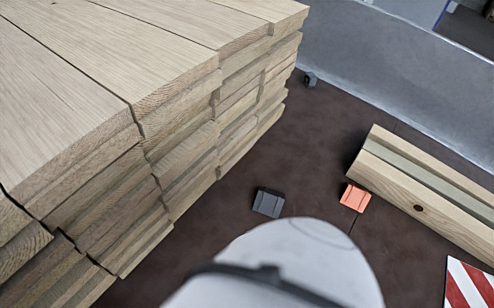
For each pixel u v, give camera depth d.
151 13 0.361
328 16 0.780
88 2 0.387
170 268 0.471
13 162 0.177
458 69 0.633
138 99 0.235
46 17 0.347
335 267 0.095
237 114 0.464
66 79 0.247
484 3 5.011
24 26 0.326
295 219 0.141
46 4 0.383
